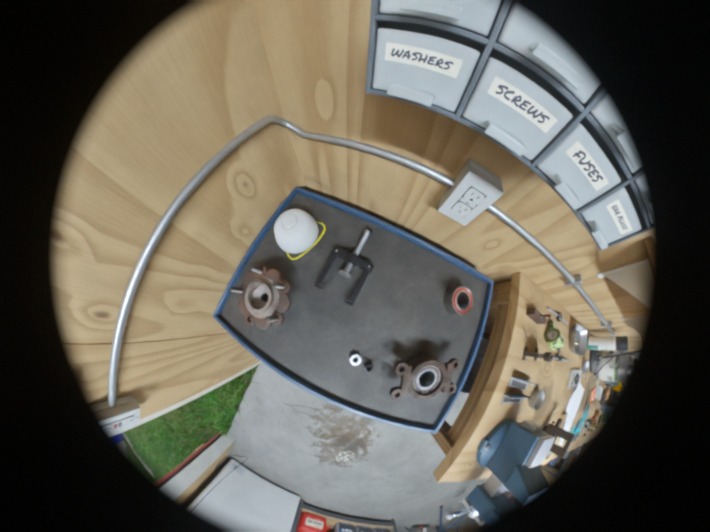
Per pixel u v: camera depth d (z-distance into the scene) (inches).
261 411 31.07
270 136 10.30
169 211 5.33
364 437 29.36
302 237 13.35
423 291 13.48
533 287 11.17
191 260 8.55
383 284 13.70
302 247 14.07
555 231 6.13
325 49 4.28
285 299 11.05
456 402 32.37
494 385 8.32
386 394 10.30
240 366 20.64
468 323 12.31
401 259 14.50
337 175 15.36
